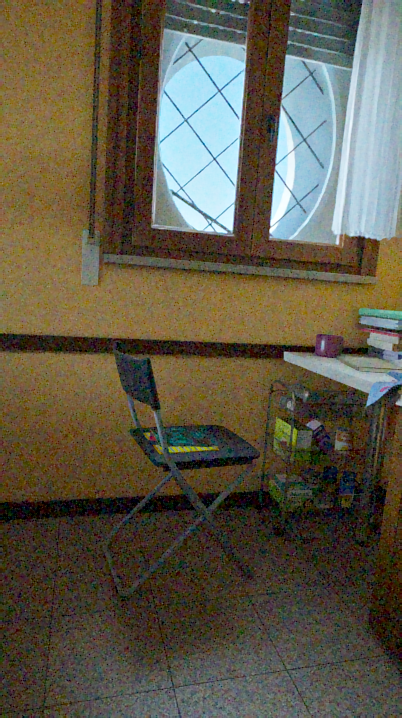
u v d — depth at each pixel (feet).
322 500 6.610
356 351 7.237
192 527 5.027
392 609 4.400
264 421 7.101
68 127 5.766
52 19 5.532
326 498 6.710
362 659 4.335
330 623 4.784
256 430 7.093
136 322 6.371
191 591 5.131
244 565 5.278
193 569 5.535
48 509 6.458
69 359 6.231
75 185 5.895
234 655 4.274
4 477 6.276
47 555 5.606
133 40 5.785
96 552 5.740
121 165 5.951
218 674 4.050
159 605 4.870
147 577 4.910
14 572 5.241
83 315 6.182
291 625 4.714
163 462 4.777
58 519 6.461
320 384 7.235
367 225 6.339
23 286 5.940
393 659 4.362
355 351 7.232
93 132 5.751
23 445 6.268
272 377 7.013
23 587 4.999
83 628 4.473
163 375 6.589
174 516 6.778
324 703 3.836
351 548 6.252
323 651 4.399
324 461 6.486
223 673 4.064
